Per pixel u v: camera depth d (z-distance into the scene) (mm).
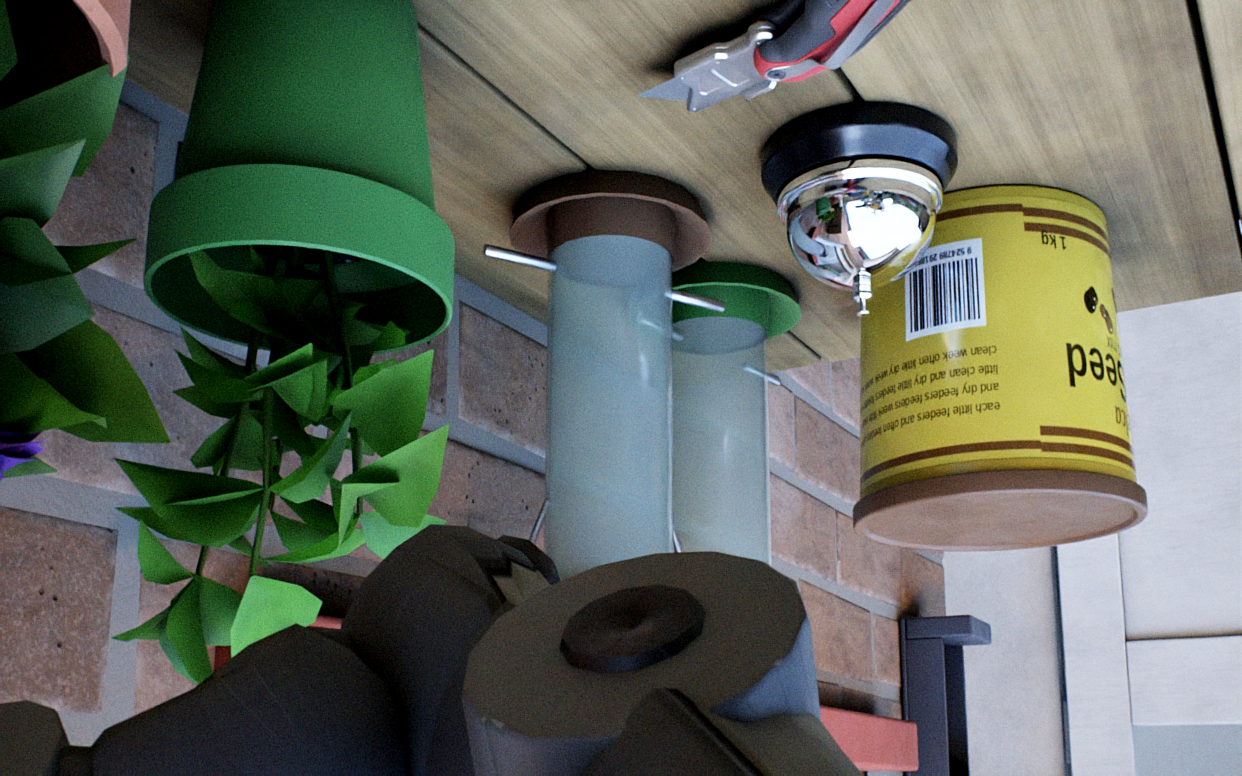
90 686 528
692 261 714
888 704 1443
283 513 635
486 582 77
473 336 794
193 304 510
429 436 424
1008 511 663
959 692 1537
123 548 551
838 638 1317
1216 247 727
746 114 589
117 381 328
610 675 61
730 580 68
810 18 476
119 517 551
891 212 581
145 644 555
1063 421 624
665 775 52
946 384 640
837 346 891
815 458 1307
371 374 477
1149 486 2349
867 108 575
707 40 532
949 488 624
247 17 466
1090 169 638
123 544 551
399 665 76
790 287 778
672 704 56
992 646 2483
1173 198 669
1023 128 600
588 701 59
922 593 1599
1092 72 553
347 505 423
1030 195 652
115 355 334
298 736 68
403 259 451
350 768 69
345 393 441
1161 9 509
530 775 58
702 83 534
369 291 543
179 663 470
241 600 461
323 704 69
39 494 517
